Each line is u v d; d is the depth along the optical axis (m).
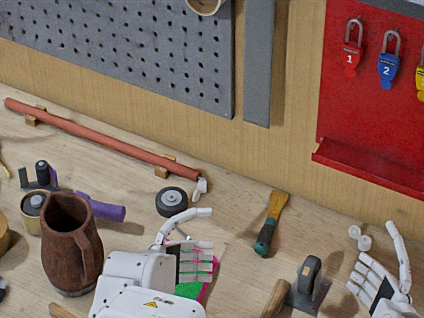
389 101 1.821
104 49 2.121
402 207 1.969
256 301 1.902
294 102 1.950
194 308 1.211
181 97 2.086
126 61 2.108
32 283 1.943
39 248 2.011
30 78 2.341
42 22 2.173
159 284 1.598
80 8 2.083
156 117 2.191
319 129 1.953
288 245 2.008
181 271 1.790
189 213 1.749
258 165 2.113
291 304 1.892
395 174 1.875
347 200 2.038
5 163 2.200
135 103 2.199
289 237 2.024
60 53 2.204
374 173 1.878
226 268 1.965
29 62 2.307
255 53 1.852
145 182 2.149
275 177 2.108
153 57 2.057
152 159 2.164
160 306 1.197
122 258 1.603
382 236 2.022
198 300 1.887
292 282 1.936
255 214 2.074
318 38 1.824
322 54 1.836
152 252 1.664
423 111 1.794
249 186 2.136
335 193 2.044
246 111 1.954
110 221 2.064
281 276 1.947
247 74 1.894
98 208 2.029
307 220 2.059
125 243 2.018
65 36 2.161
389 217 2.005
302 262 1.974
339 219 2.059
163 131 2.207
